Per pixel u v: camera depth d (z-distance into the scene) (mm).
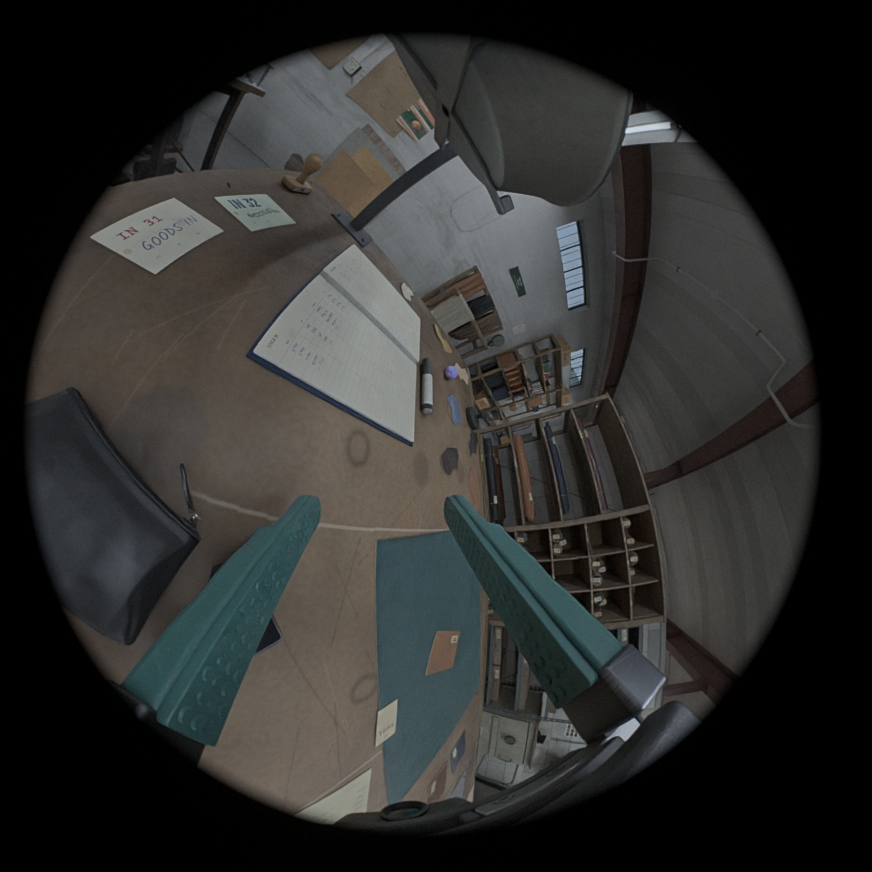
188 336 77
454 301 2000
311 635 98
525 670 895
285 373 145
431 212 1396
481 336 2433
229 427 101
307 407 162
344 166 874
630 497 1159
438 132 80
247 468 107
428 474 311
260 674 56
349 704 84
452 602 269
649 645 572
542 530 1738
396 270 426
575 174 50
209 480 83
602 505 1147
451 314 2158
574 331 2548
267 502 113
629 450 1118
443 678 186
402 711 112
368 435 221
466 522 78
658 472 1188
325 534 145
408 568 213
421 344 423
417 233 1618
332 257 225
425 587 227
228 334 104
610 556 1154
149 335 53
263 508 110
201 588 57
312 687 74
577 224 1244
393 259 1908
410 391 312
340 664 102
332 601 126
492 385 3525
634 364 1816
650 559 778
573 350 2900
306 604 108
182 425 73
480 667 285
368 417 220
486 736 617
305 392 163
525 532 1588
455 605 274
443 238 1661
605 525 1311
